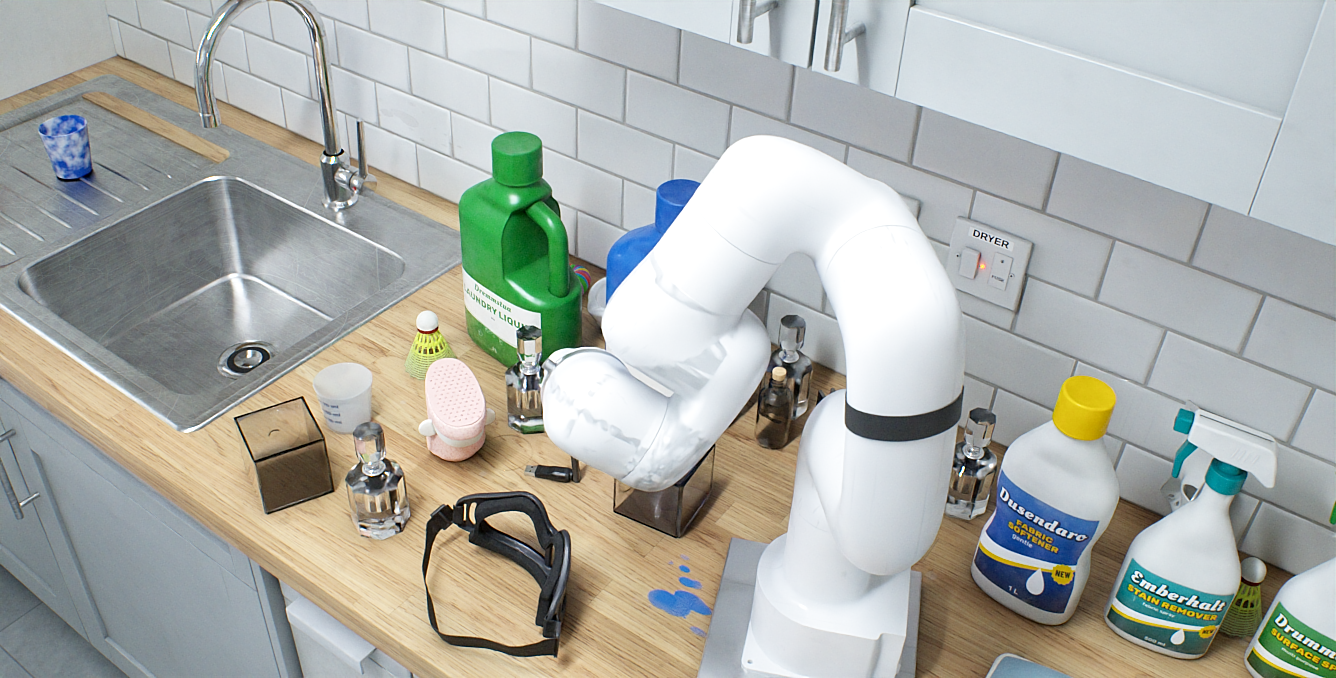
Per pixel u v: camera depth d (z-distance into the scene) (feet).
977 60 2.618
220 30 4.645
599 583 3.822
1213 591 3.460
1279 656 3.487
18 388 5.118
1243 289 3.604
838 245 2.621
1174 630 3.591
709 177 2.647
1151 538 3.524
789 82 4.231
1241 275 3.583
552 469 4.193
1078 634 3.735
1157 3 2.350
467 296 4.686
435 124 5.479
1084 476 3.410
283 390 4.513
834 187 2.605
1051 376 4.174
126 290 5.575
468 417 3.969
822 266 2.674
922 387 2.492
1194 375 3.841
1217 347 3.751
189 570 4.810
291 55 5.880
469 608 3.710
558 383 2.920
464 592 3.761
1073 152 2.588
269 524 3.949
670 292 2.680
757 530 4.048
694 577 3.863
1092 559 4.004
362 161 5.366
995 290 4.097
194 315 5.781
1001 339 4.225
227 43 6.158
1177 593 3.511
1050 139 2.606
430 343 4.565
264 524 3.947
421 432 4.107
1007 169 3.890
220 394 4.462
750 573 3.831
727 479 4.245
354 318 4.894
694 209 2.651
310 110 6.003
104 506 5.165
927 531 2.796
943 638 3.702
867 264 2.513
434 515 3.789
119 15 6.671
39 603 7.232
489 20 4.960
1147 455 4.094
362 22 5.437
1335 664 3.364
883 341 2.443
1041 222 3.910
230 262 6.027
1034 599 3.705
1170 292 3.753
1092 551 4.034
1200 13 2.309
